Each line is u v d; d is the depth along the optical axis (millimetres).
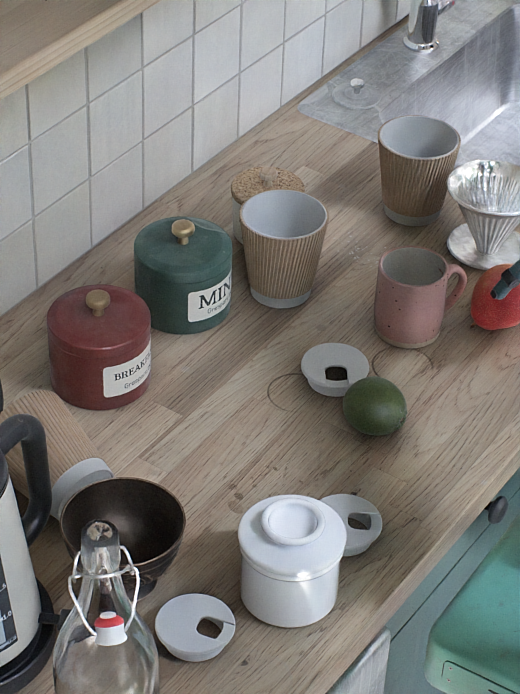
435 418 1897
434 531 1762
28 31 1540
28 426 1566
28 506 1656
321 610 1648
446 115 2572
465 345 1996
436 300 1948
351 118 2365
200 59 2152
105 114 2021
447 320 2031
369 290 2070
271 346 1982
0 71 1484
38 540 1731
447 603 2016
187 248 1966
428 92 2495
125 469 1816
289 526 1635
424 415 1900
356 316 2031
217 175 2248
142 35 2024
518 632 1487
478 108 2662
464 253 2122
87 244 2100
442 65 2505
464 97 2605
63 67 1914
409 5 2597
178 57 2108
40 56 1514
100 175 2066
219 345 1980
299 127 2346
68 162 1997
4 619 1536
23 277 2011
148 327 1866
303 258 1985
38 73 1522
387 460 1842
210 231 1994
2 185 1905
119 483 1688
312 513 1636
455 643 1483
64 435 1728
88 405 1881
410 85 2443
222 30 2170
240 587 1668
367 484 1812
